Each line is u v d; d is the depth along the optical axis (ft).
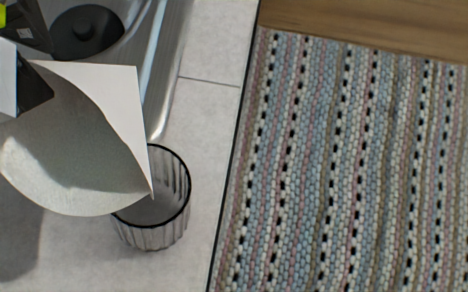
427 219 5.314
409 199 5.354
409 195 5.364
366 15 5.845
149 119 2.342
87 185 1.726
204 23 2.475
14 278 2.176
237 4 2.505
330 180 5.366
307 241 5.216
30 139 1.759
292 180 5.350
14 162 1.739
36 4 1.558
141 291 2.188
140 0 2.930
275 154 5.404
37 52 2.851
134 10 2.919
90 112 1.819
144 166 1.594
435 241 5.266
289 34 5.714
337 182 5.364
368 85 5.619
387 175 5.402
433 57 5.767
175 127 2.355
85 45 2.802
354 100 5.573
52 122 1.784
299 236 5.224
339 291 5.117
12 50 1.391
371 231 5.264
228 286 5.084
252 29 2.477
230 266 5.128
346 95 5.582
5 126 1.732
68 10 2.869
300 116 5.508
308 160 5.404
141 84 2.385
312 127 5.486
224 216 5.205
